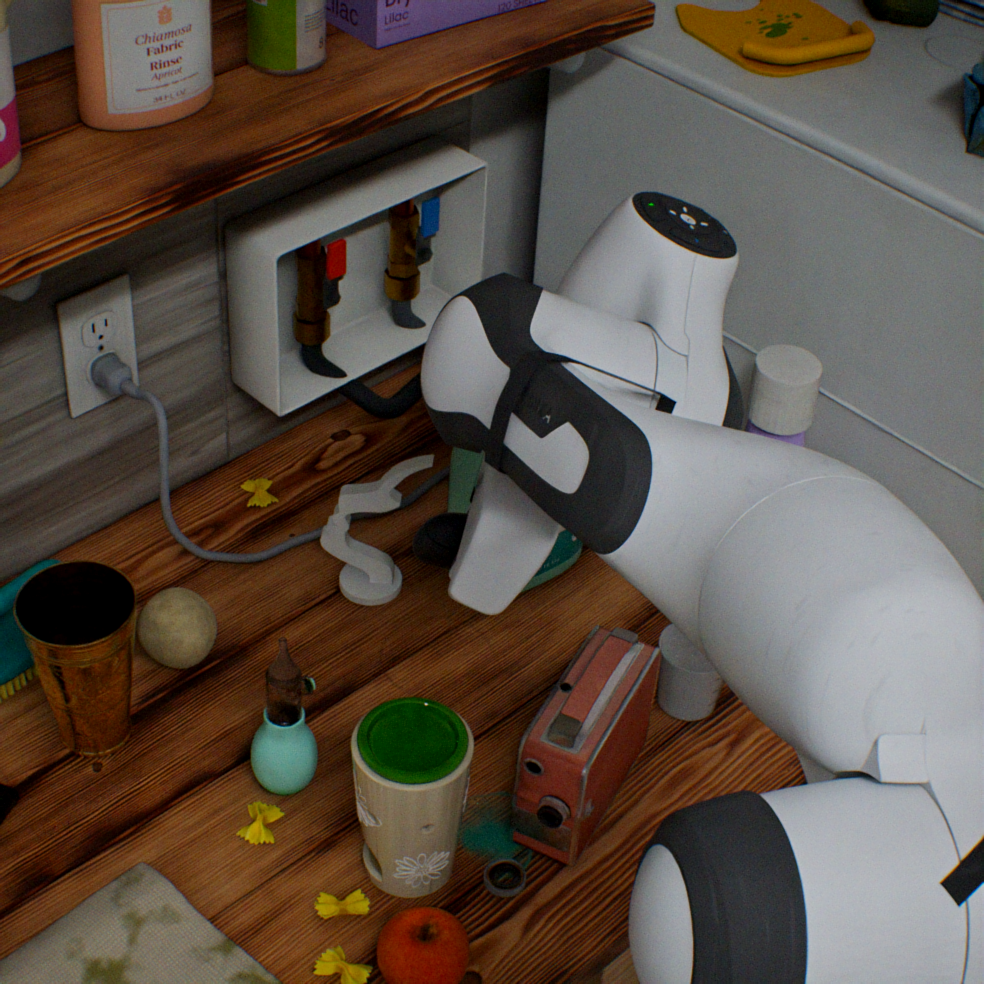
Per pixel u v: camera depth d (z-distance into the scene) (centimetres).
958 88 140.2
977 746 63.0
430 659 137.3
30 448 136.9
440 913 111.2
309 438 158.9
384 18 119.4
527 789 117.8
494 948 115.7
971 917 58.2
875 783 62.3
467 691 134.8
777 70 139.1
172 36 106.3
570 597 143.8
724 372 93.8
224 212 139.5
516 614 141.9
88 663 118.8
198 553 142.1
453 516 114.9
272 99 113.8
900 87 139.3
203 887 118.3
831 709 62.2
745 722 133.5
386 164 148.6
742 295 145.7
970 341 129.1
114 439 143.7
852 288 135.9
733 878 57.8
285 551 146.5
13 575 142.4
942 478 137.4
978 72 129.9
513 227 171.6
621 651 120.9
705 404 91.8
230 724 130.7
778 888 57.5
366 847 120.6
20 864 118.7
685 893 58.7
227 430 154.1
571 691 119.1
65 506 143.3
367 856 119.9
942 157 129.8
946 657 61.6
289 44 115.0
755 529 68.5
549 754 114.9
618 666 121.5
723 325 149.0
